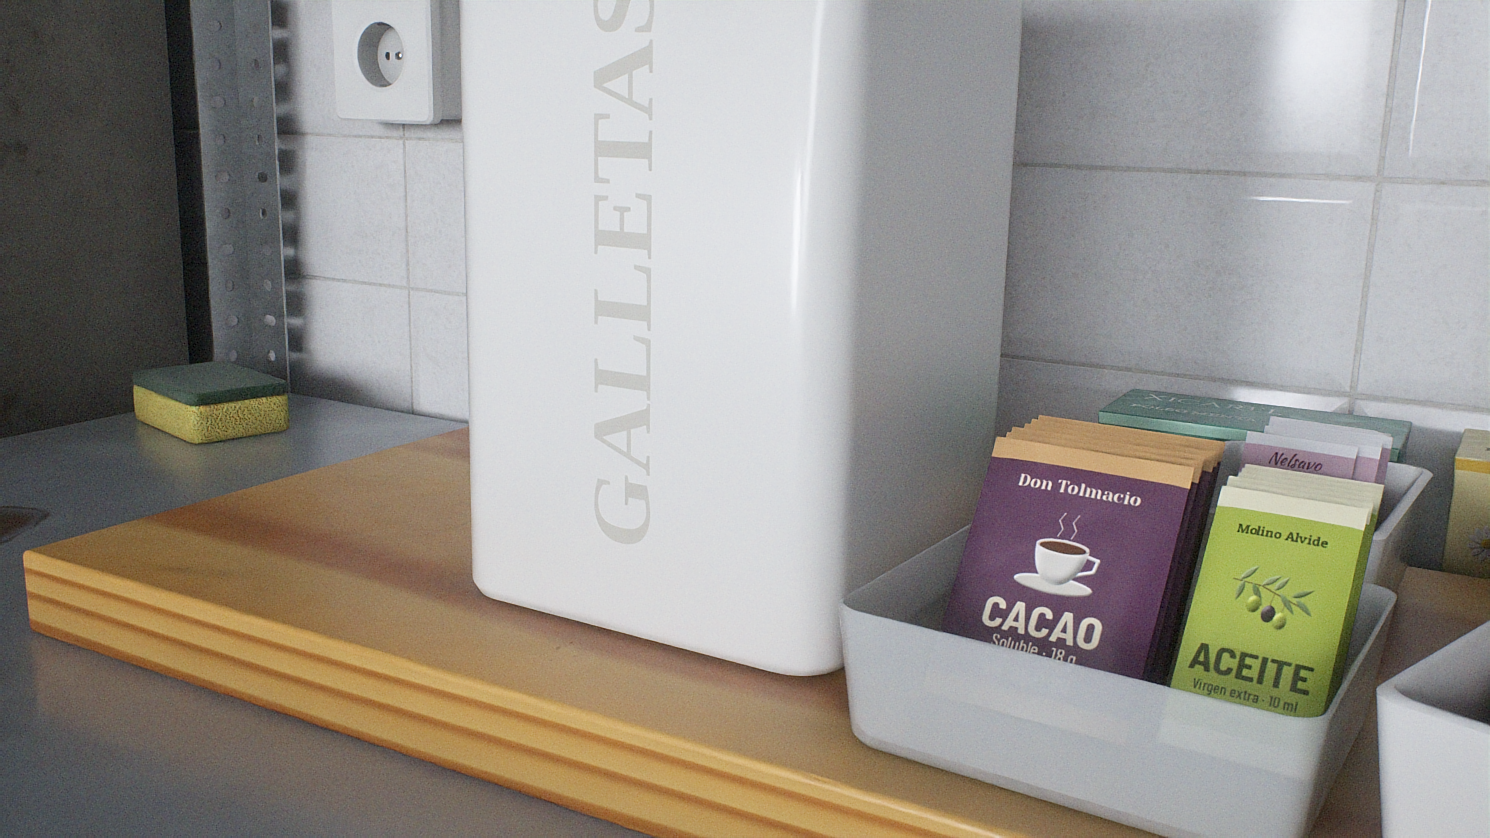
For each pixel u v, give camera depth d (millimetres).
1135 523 401
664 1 403
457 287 924
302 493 616
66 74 881
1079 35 685
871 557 437
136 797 415
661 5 404
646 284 425
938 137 437
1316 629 373
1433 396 635
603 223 429
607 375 439
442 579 510
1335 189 640
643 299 426
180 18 1011
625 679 425
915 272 436
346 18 875
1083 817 348
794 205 393
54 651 521
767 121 393
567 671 430
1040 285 718
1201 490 417
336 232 970
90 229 910
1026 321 726
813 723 398
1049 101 699
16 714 468
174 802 412
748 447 416
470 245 461
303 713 465
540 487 463
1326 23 628
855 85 387
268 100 942
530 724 413
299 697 464
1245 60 648
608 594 456
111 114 912
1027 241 718
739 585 427
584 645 451
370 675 445
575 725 404
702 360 419
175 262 970
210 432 835
